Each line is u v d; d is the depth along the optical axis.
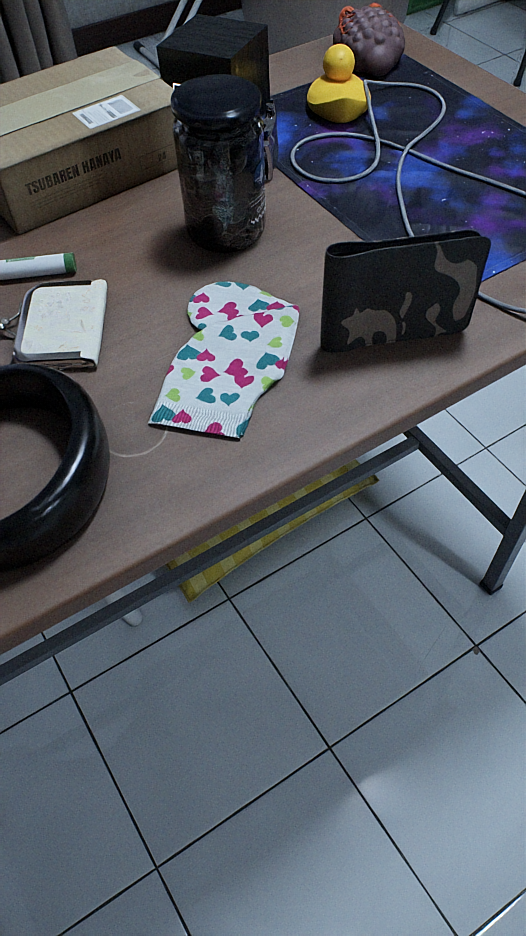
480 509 1.163
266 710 1.148
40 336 0.587
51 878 1.016
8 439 0.541
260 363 0.569
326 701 1.155
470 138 0.770
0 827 1.057
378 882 1.004
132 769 1.100
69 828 1.054
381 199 0.708
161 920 0.984
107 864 1.025
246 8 2.075
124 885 1.009
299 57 0.888
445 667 1.183
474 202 0.701
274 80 0.856
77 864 1.026
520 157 0.746
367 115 0.802
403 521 1.350
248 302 0.618
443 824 1.046
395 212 0.695
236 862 1.023
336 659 1.195
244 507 0.504
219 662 1.197
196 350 0.585
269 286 0.637
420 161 0.745
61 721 1.146
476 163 0.741
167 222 0.696
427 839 1.035
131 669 1.193
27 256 0.670
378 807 1.061
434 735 1.120
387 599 1.257
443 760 1.098
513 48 2.446
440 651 1.199
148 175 0.732
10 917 0.990
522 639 1.209
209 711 1.150
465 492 1.179
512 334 0.595
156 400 0.561
